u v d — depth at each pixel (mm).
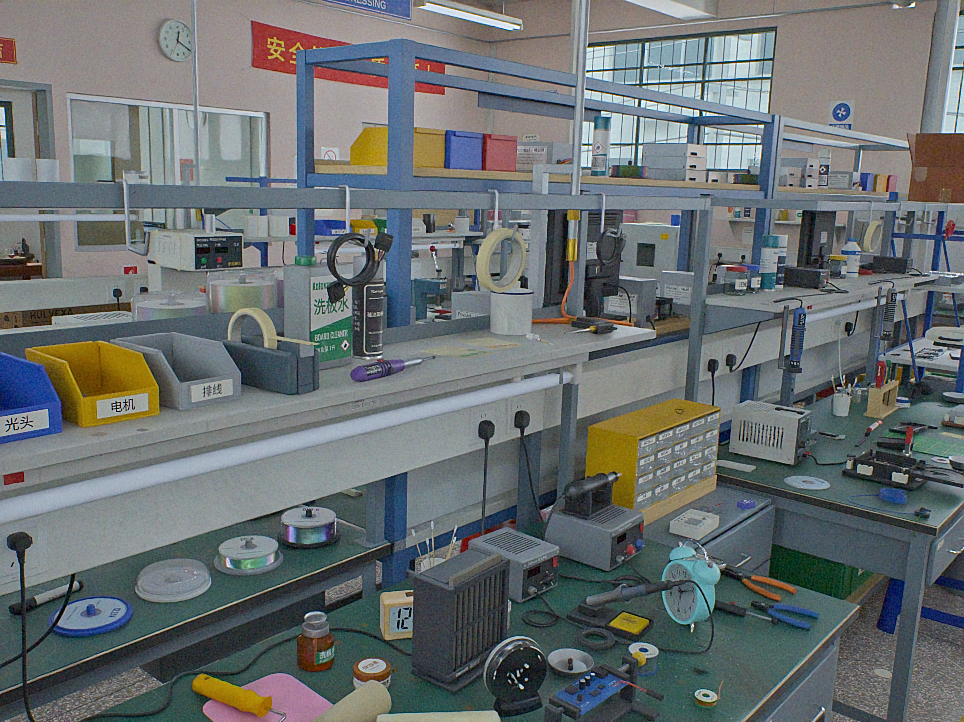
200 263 3860
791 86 7433
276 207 1071
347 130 8095
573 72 6525
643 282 2818
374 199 1188
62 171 6227
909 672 2405
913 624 2376
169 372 1185
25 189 850
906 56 6843
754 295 2777
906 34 6824
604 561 1941
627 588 1684
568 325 2040
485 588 1500
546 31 8922
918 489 2580
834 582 3092
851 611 1807
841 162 7251
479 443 2021
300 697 1437
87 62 6244
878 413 3398
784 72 7455
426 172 1950
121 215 3823
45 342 1350
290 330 1449
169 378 1187
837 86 7197
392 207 1215
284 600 1817
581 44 1991
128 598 1689
